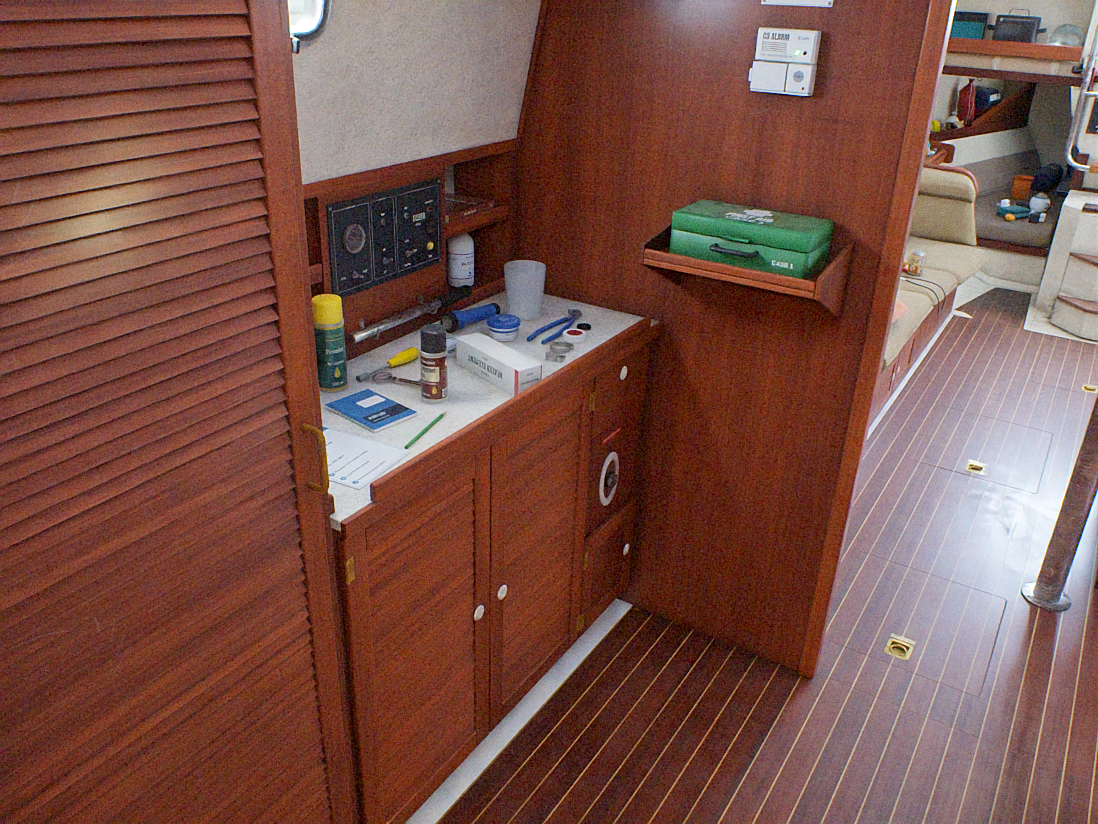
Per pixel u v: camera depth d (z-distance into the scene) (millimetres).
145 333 976
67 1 813
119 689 1071
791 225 1866
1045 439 3700
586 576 2301
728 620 2473
